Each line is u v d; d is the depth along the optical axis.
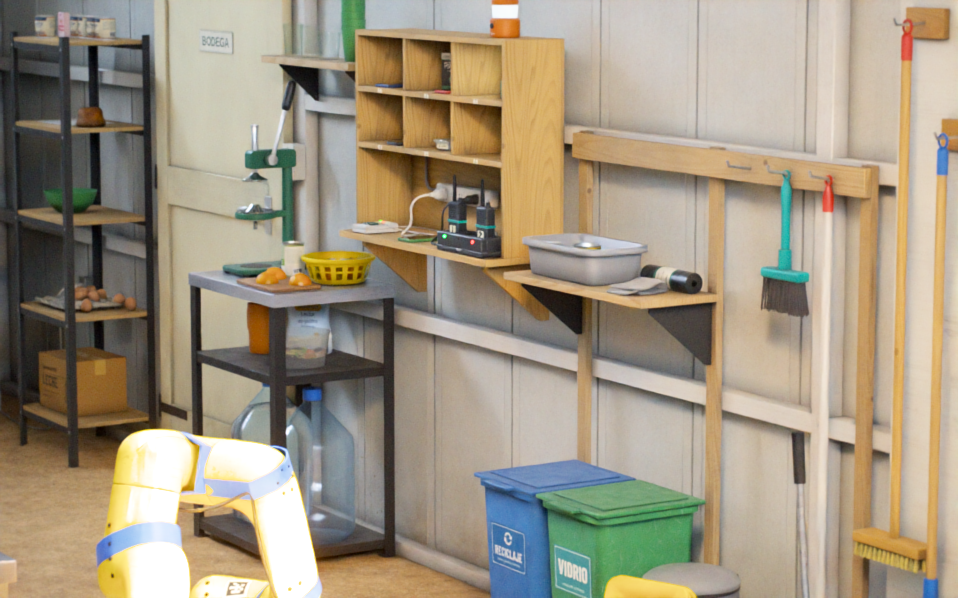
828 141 6.234
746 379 6.667
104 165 10.056
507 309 7.628
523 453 7.614
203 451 3.011
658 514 6.620
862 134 6.203
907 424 6.050
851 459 6.332
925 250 5.950
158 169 9.414
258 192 8.745
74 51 10.221
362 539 8.162
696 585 6.395
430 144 7.620
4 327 11.033
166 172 9.358
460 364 7.882
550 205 7.211
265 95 8.676
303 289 7.929
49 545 8.329
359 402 8.446
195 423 8.391
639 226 7.021
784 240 6.301
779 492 6.586
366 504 8.459
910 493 6.060
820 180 6.201
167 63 9.303
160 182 9.408
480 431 7.812
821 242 6.286
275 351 7.869
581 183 7.113
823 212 6.163
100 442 9.977
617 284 6.641
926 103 5.908
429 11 7.877
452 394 7.936
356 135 7.811
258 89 8.716
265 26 8.637
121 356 9.755
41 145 10.585
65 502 8.946
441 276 7.940
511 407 7.653
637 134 6.914
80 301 9.701
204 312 9.209
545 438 7.505
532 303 7.305
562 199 7.230
